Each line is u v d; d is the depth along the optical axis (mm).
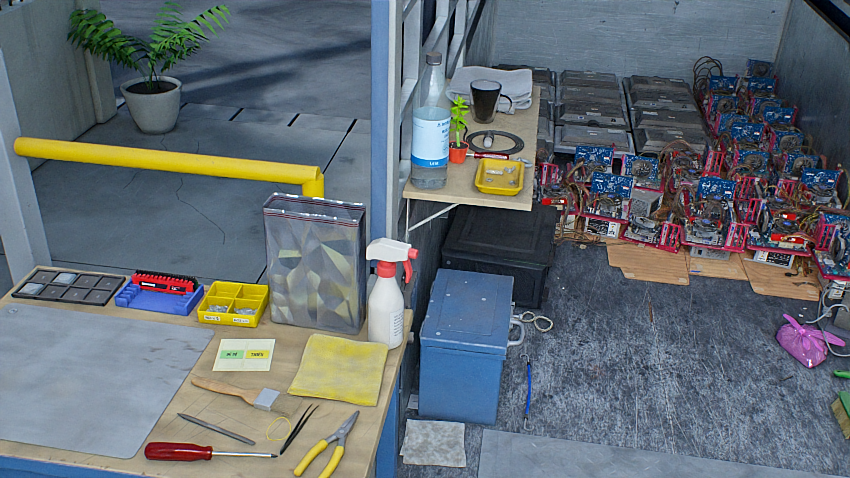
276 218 1400
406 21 1858
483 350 2225
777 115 4229
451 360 2266
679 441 2345
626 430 2375
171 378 1371
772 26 4625
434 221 2665
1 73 1491
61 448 1223
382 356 1424
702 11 4640
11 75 5311
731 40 4697
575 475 2208
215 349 1446
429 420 2378
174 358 1417
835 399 2534
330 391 1344
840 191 3550
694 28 4693
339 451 1224
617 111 4277
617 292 3010
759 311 2940
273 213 1395
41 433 1248
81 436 1246
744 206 3438
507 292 2445
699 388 2553
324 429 1283
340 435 1256
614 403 2475
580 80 4707
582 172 3602
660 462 2263
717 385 2569
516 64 4954
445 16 2421
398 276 1946
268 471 1203
